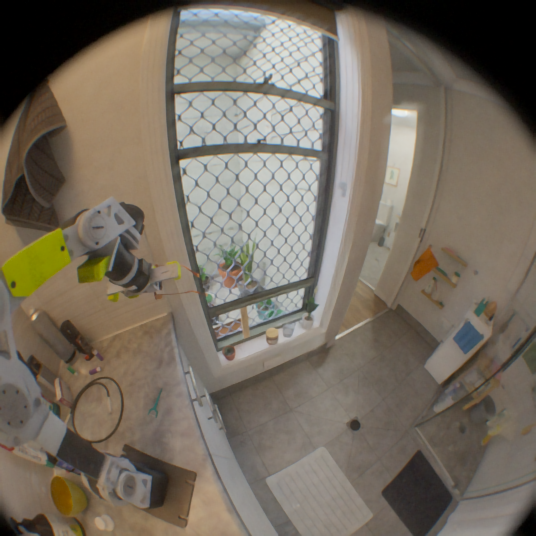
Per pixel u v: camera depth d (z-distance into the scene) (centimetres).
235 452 89.5
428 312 133.4
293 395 115.0
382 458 80.1
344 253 76.3
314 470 80.5
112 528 12.3
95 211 12.7
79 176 19.1
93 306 40.9
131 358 44.3
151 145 23.7
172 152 33.2
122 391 37.1
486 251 63.8
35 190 10.1
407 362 127.1
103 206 13.7
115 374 40.2
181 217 48.1
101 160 20.1
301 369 128.3
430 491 53.5
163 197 34.0
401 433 88.9
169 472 25.3
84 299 38.0
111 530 12.0
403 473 69.4
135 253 39.7
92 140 15.0
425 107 37.8
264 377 121.2
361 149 42.7
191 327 66.9
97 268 16.1
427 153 68.9
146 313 52.8
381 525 48.4
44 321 28.6
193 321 63.4
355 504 62.4
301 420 103.1
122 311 47.7
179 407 36.1
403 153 176.3
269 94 28.6
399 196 234.2
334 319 114.7
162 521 17.9
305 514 62.2
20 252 5.0
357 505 61.6
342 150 47.9
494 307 63.2
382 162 49.8
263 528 37.4
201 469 27.3
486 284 71.7
